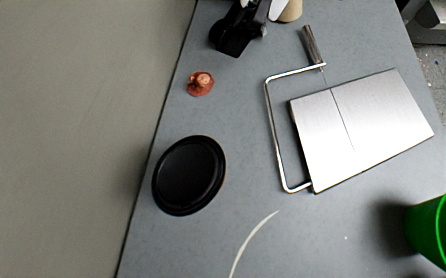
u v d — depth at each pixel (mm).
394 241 275
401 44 488
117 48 219
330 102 352
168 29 336
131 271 213
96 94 192
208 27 419
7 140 117
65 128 159
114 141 218
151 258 223
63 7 155
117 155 223
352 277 246
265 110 347
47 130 144
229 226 254
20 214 122
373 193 305
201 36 405
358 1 547
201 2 452
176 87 341
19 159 124
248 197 276
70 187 163
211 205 263
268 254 245
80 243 170
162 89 326
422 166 339
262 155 308
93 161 189
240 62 389
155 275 215
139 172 267
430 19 1194
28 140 130
